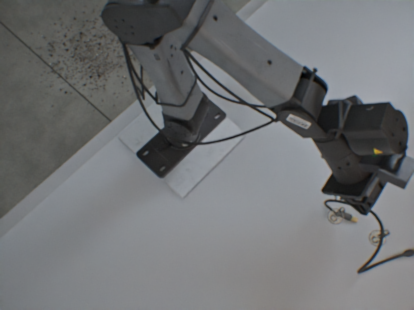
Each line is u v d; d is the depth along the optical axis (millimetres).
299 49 1026
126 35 591
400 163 624
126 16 552
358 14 1065
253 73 573
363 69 1008
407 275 841
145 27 556
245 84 596
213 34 546
